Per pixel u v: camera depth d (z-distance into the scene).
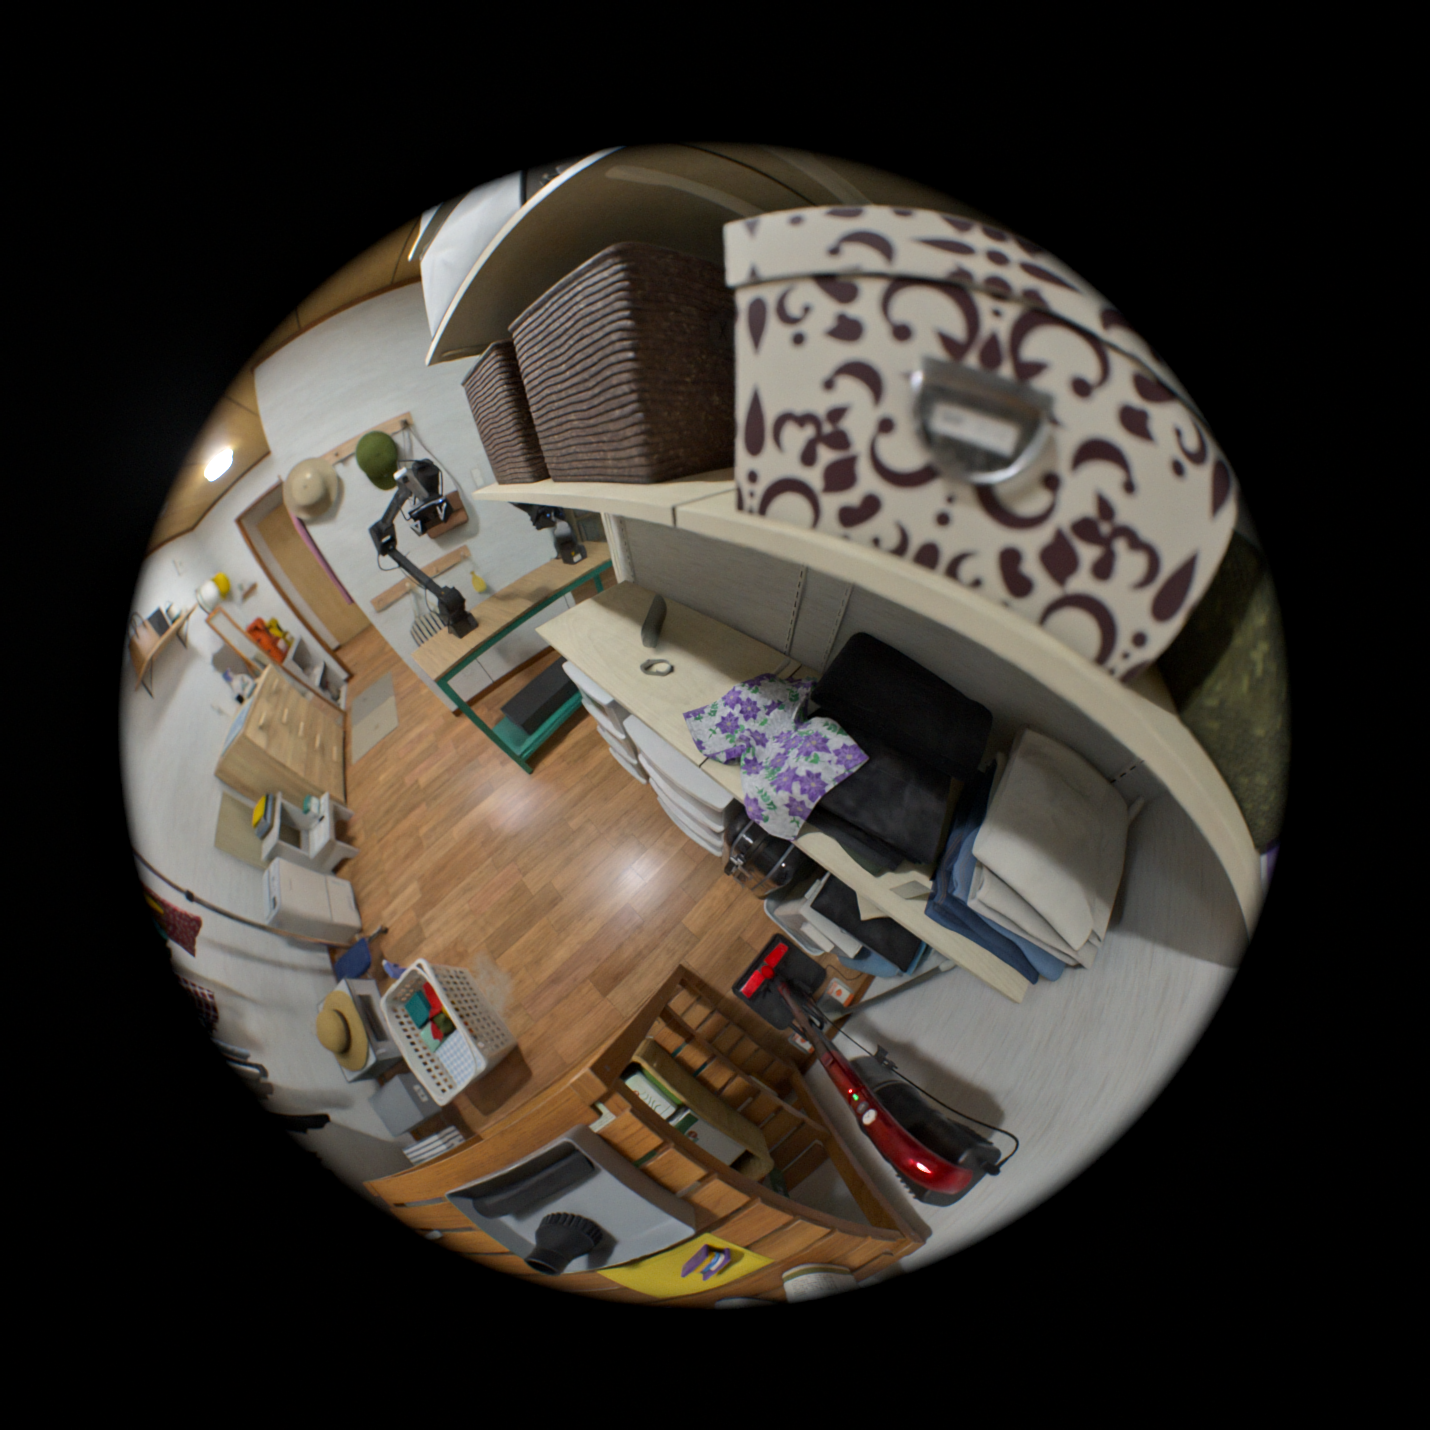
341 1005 0.471
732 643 0.826
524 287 0.157
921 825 0.387
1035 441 0.062
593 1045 0.774
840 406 0.111
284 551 1.499
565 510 3.020
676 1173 0.134
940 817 0.392
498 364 0.248
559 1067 0.709
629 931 1.037
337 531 0.730
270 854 0.671
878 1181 0.162
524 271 0.118
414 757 1.566
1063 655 0.100
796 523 0.179
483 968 0.913
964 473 0.096
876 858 0.437
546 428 0.304
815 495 0.157
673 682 0.742
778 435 0.143
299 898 0.637
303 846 0.949
